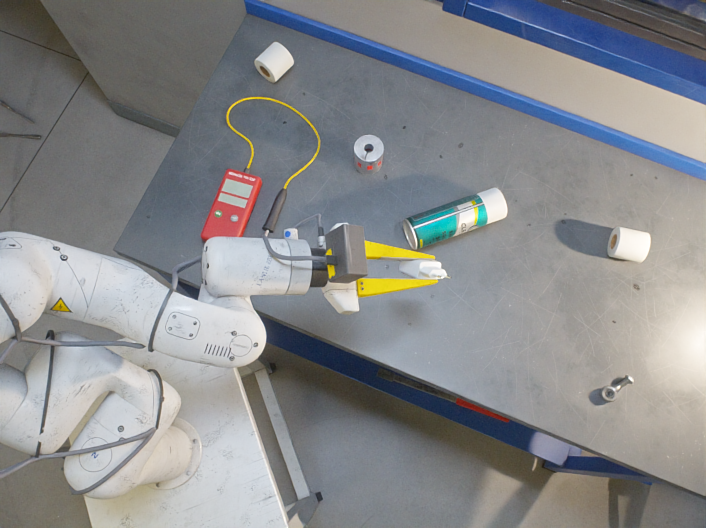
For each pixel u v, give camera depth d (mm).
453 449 1877
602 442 1038
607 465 1403
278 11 1242
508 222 1154
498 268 1128
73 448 770
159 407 785
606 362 1079
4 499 1821
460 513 1823
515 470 1861
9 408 693
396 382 1738
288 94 1231
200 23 1422
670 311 1107
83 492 751
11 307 590
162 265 1123
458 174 1182
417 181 1177
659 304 1110
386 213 1157
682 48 979
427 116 1219
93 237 2068
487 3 1011
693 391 1065
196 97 1809
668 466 1027
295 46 1264
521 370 1073
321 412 1906
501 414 1064
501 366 1075
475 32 1085
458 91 1236
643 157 1195
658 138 1146
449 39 1130
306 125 1210
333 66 1251
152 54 1665
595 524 1816
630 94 1069
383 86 1238
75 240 2064
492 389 1063
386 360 1076
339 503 1829
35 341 636
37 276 608
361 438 1885
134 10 1486
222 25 1393
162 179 1174
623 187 1178
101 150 2163
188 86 1761
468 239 1144
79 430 1066
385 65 1252
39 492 1828
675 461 1030
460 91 1236
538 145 1202
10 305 589
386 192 1170
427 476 1854
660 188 1178
